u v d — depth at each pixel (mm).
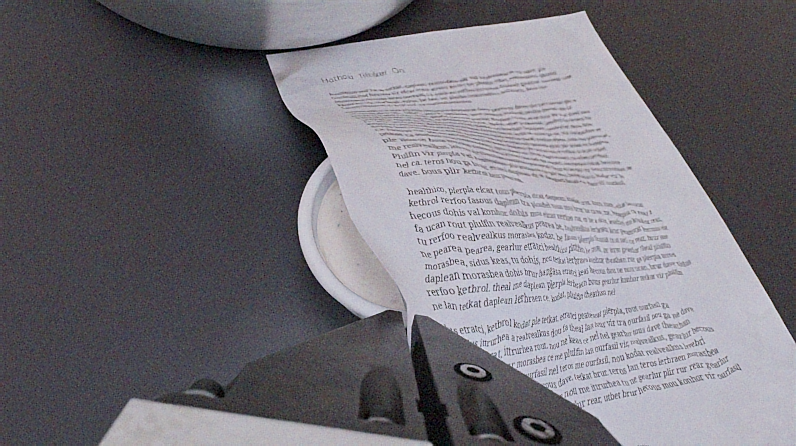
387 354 96
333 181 181
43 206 195
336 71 253
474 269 159
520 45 287
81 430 157
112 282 183
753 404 193
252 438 59
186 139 221
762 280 226
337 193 180
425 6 295
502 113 251
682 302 212
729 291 219
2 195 195
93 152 211
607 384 185
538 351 170
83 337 172
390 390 83
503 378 95
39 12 248
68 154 209
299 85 241
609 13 318
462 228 164
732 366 200
